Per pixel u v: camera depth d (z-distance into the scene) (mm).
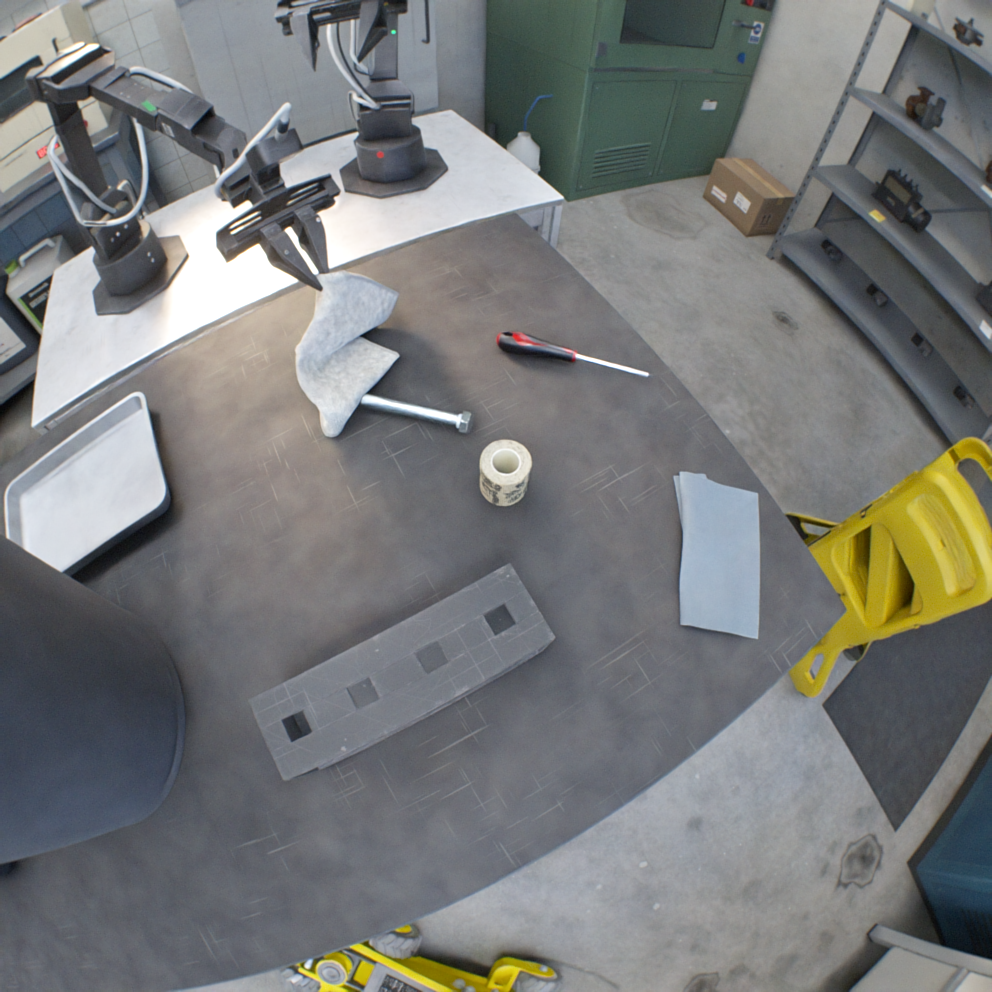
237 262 708
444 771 396
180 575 464
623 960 903
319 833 364
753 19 1453
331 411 510
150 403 558
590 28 1354
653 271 1945
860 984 659
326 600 460
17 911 261
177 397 562
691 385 1679
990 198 915
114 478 509
